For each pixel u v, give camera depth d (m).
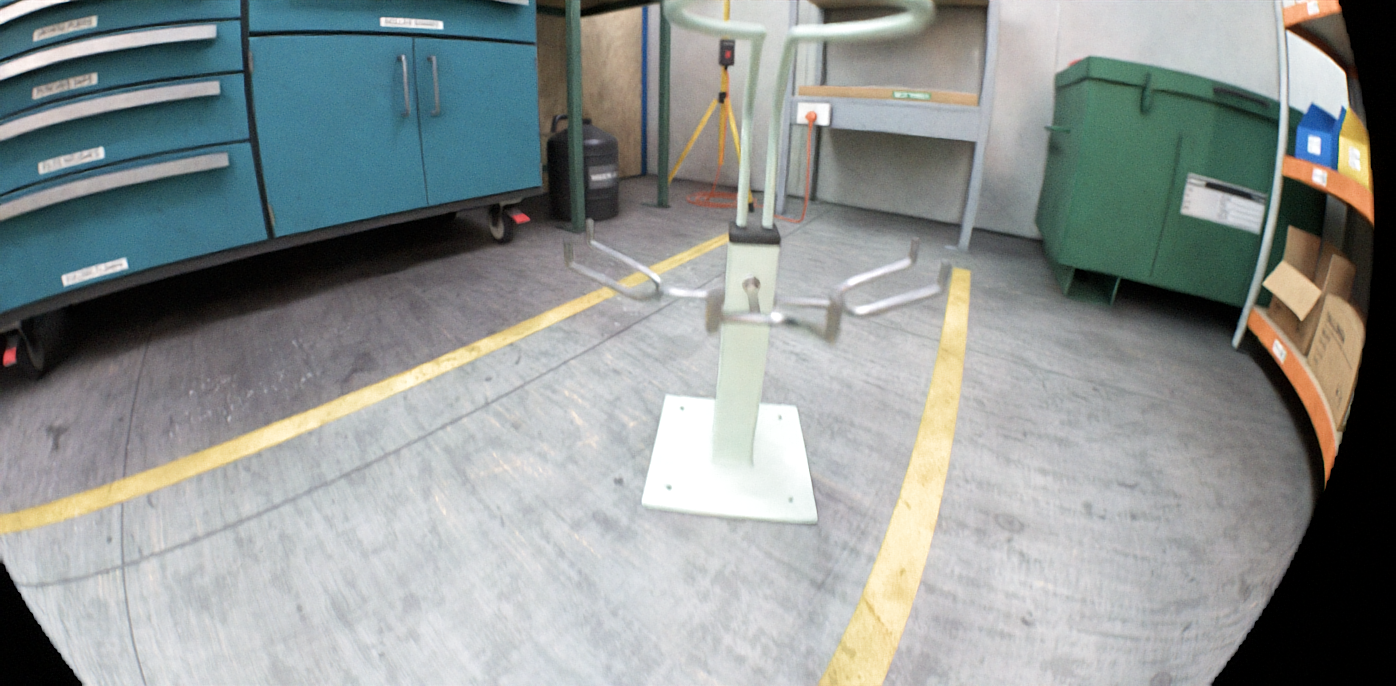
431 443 0.511
